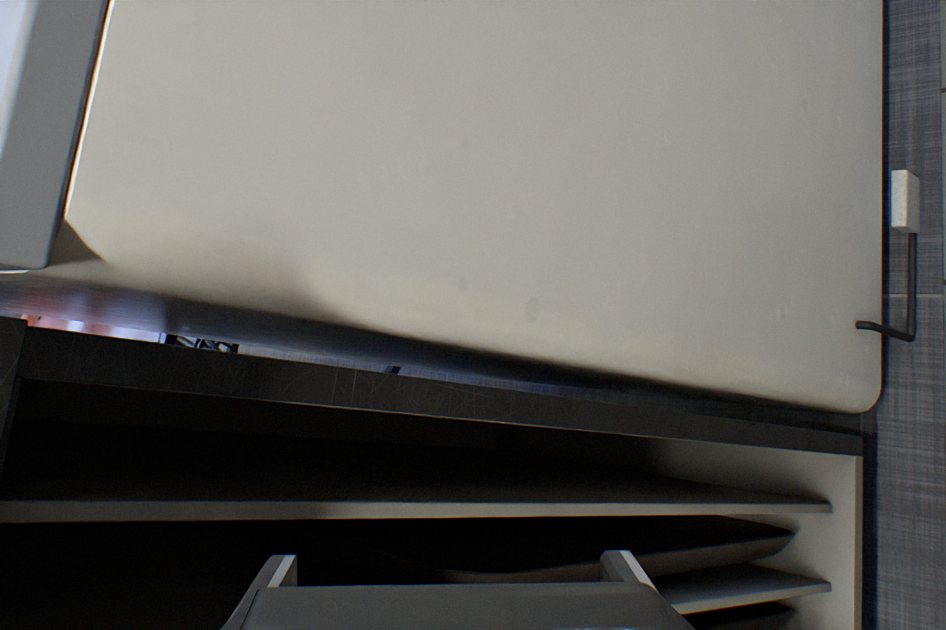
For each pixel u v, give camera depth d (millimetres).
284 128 419
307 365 416
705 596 687
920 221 966
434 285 478
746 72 752
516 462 899
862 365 871
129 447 592
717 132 708
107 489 397
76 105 351
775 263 759
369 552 599
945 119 974
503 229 520
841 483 843
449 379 1371
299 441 833
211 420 847
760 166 755
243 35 407
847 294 860
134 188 364
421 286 472
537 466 877
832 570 830
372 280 450
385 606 205
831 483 849
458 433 1073
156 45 377
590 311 572
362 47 456
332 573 611
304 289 426
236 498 416
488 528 817
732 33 740
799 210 801
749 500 766
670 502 659
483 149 514
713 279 684
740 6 754
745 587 747
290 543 666
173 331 842
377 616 200
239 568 593
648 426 607
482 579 553
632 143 622
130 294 412
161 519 382
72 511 356
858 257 887
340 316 452
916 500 903
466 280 495
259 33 413
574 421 551
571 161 571
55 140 344
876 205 932
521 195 534
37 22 343
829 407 856
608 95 607
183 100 383
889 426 937
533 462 931
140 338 1173
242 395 391
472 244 501
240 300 414
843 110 891
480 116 515
